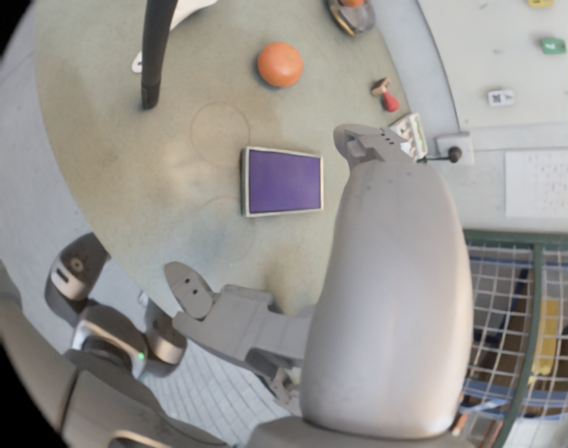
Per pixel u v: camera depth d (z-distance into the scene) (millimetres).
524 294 492
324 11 270
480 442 718
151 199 132
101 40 69
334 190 293
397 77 455
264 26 197
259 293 68
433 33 340
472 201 554
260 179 197
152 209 133
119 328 172
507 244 497
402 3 334
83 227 460
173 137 144
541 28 185
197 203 163
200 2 120
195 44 143
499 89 331
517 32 228
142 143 123
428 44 373
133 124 115
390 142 91
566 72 200
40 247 254
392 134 104
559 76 218
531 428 517
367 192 56
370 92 362
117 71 93
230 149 185
